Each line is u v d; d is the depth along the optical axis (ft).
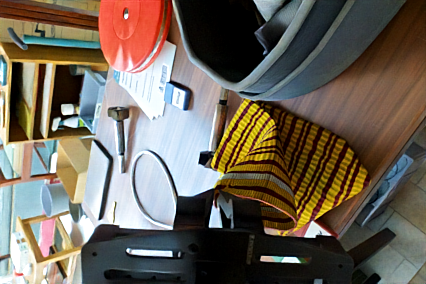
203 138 1.472
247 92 1.001
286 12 0.803
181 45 1.510
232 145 1.236
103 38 1.795
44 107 6.708
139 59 1.566
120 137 1.900
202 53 1.034
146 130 1.793
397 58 0.886
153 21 1.484
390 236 3.252
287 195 0.983
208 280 0.568
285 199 0.967
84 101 6.654
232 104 1.326
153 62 1.667
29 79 6.298
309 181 1.066
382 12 0.754
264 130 1.145
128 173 1.984
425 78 0.845
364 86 0.954
